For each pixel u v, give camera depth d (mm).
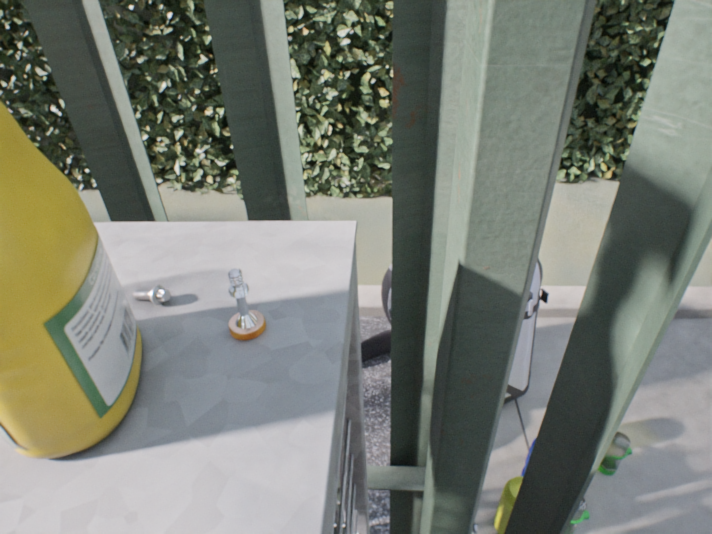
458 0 362
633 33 2068
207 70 2158
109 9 2141
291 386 201
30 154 155
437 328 566
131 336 202
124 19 1961
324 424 185
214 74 2127
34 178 151
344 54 1931
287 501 160
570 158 2435
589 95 2139
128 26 1992
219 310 245
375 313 1595
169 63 2142
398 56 384
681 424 1199
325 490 162
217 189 2366
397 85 398
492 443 515
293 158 447
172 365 214
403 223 486
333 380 203
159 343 227
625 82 2193
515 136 291
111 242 308
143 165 463
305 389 200
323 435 181
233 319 231
